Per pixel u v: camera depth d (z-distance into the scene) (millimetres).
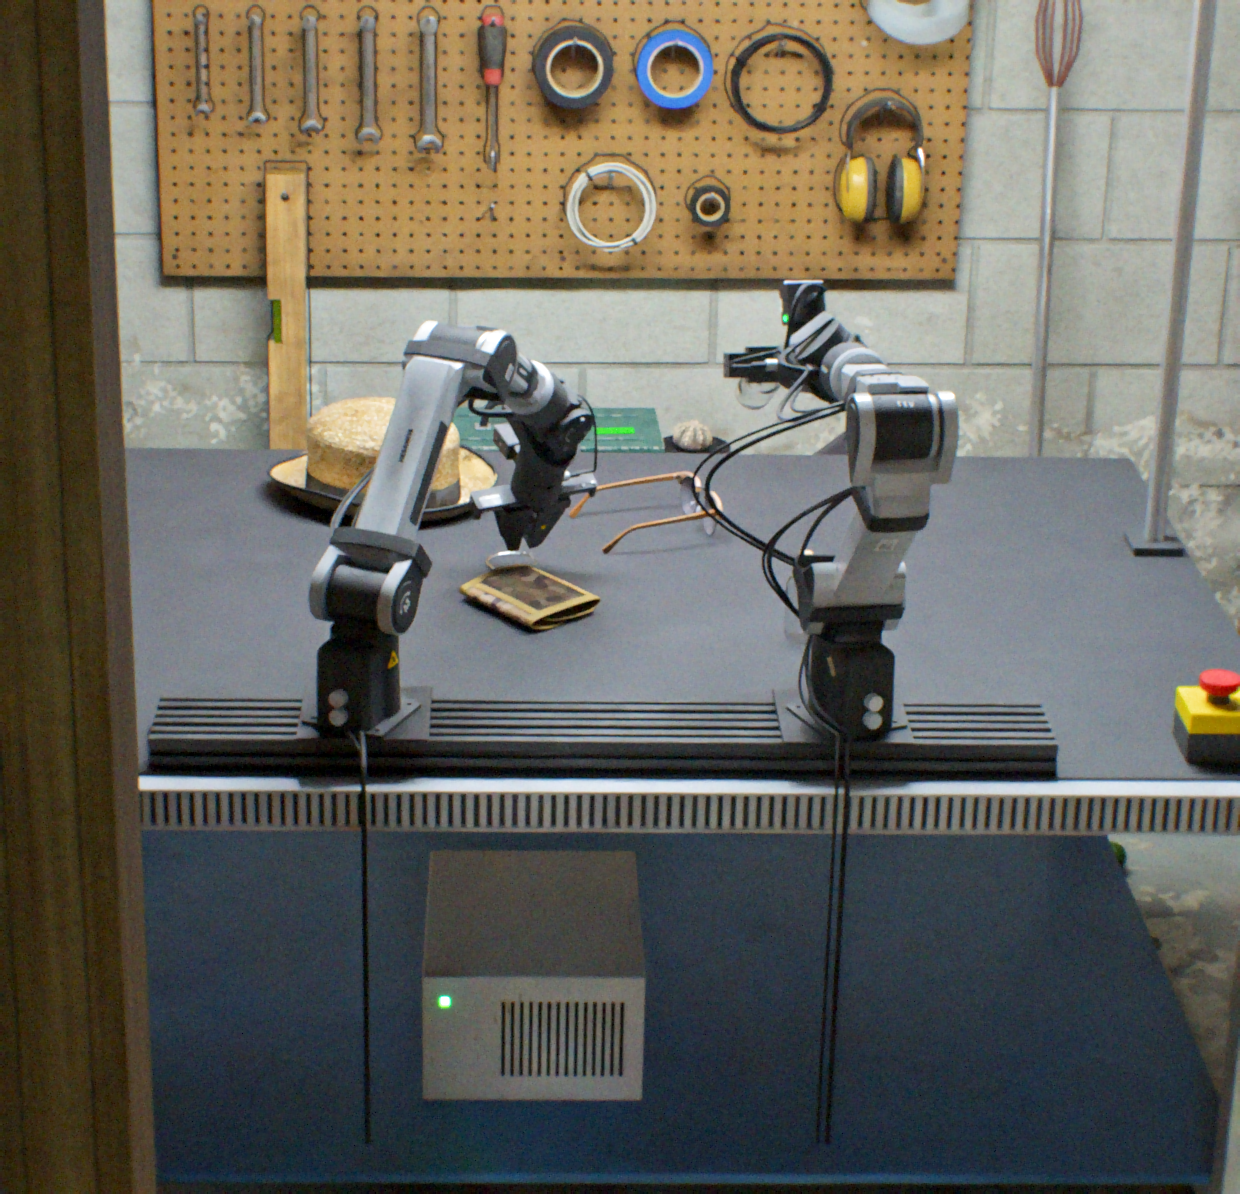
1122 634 3131
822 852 3709
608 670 3007
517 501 3189
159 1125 3068
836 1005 2791
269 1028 3263
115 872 1465
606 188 4300
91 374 1367
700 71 4194
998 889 3622
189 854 3666
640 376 4440
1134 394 4499
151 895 3559
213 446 4441
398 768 2770
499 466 3613
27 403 1371
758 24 4223
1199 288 4441
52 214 1338
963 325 4440
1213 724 2805
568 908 3223
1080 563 3334
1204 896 4120
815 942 3481
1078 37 4247
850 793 2747
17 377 1366
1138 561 3344
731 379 4450
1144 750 2846
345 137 4248
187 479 3542
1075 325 4451
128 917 1516
